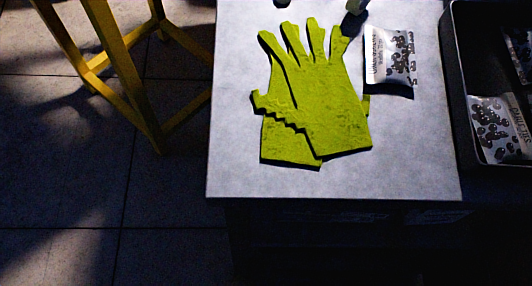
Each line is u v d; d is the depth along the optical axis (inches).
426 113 23.98
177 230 54.85
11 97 61.83
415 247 35.43
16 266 52.00
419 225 35.80
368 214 32.18
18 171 57.13
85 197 56.09
